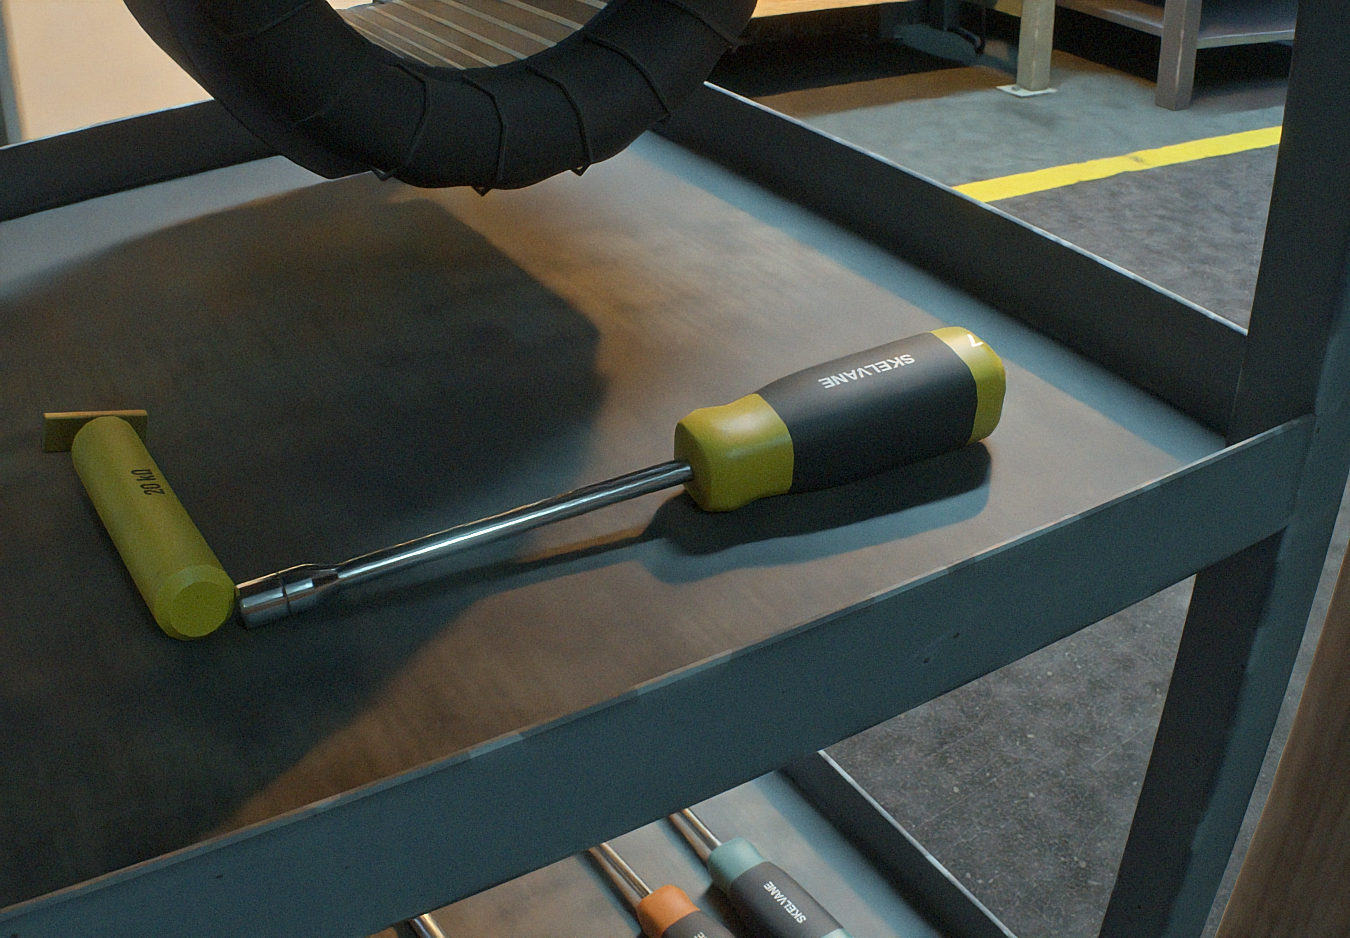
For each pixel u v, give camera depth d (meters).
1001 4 2.485
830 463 0.382
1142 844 0.475
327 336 0.482
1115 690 1.040
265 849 0.235
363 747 0.301
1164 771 0.456
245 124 0.439
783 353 0.468
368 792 0.242
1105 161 2.153
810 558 0.364
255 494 0.392
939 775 0.964
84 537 0.372
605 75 0.469
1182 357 0.434
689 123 0.662
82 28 1.529
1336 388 0.361
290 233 0.571
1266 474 0.360
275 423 0.428
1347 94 0.321
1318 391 0.359
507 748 0.255
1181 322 0.430
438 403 0.438
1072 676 1.056
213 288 0.522
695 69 0.479
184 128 0.643
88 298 0.518
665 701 0.272
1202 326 0.422
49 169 0.614
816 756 0.731
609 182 0.618
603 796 0.275
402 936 0.656
